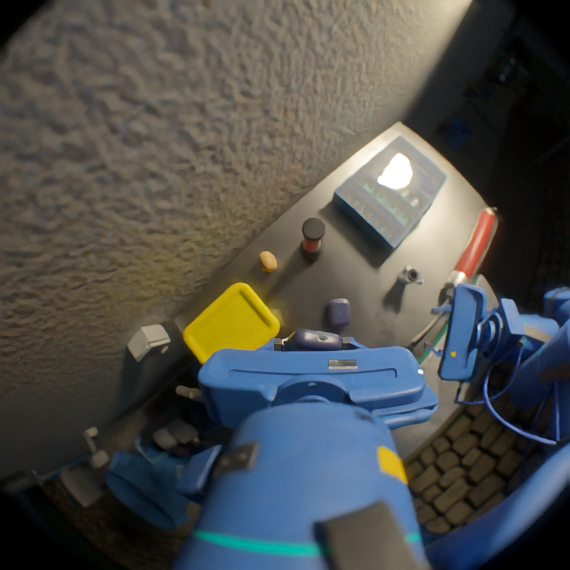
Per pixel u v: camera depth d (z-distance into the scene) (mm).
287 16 101
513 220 1216
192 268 426
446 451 859
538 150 1213
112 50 51
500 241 1220
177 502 614
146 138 147
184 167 216
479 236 396
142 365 621
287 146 327
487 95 824
